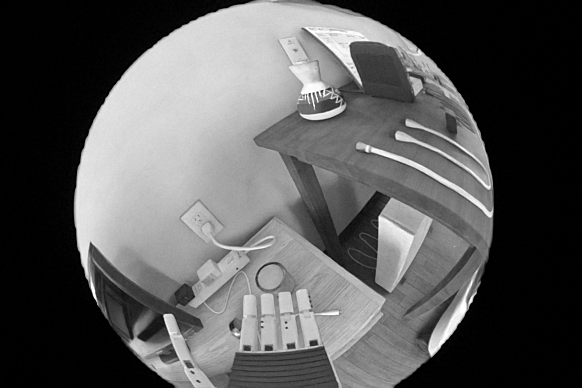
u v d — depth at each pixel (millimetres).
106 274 147
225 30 232
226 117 387
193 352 331
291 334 140
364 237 935
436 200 138
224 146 418
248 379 72
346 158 239
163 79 237
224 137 408
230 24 220
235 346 331
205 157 401
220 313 413
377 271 632
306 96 321
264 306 178
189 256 475
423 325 447
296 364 92
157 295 439
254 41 303
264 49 334
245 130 431
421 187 157
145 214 353
